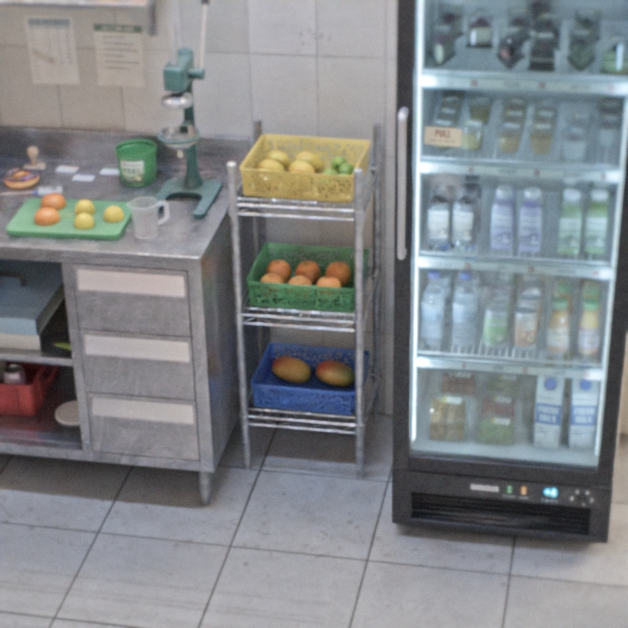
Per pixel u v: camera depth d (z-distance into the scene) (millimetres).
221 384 4583
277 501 4703
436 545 4482
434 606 4249
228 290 4573
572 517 4390
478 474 4346
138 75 4670
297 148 4678
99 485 4817
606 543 4376
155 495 4758
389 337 4944
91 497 4763
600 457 4230
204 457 4559
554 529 4413
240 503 4702
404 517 4485
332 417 5095
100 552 4523
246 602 4299
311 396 4715
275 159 4526
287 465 4867
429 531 4541
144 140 4676
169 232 4360
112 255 4272
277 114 4635
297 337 5019
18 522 4668
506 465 4311
